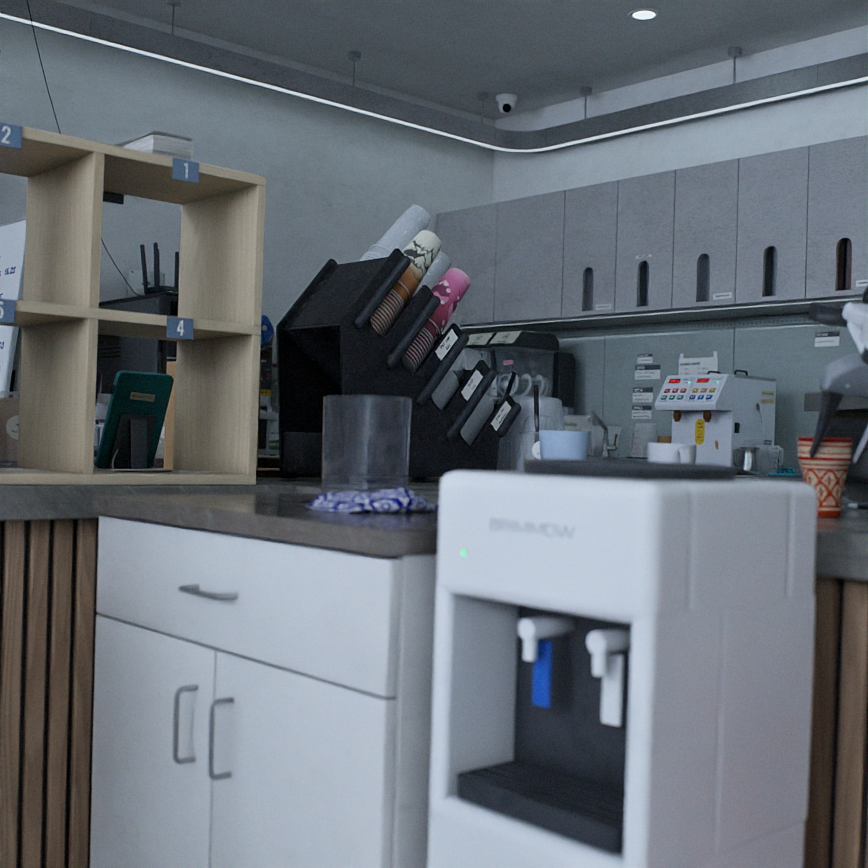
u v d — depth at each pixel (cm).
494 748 135.4
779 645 124.4
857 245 442.4
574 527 115.8
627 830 110.5
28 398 211.1
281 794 146.0
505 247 584.4
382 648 131.9
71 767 195.8
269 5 488.8
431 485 243.3
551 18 493.8
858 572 135.5
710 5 472.4
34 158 199.1
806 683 128.3
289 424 258.2
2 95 465.3
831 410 160.0
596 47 528.0
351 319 240.0
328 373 260.9
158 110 512.6
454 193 633.9
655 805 110.2
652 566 109.5
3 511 182.7
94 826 184.7
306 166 567.2
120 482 197.7
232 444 219.5
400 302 251.2
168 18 507.3
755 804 121.9
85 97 489.3
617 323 573.1
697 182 498.4
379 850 131.4
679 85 559.2
